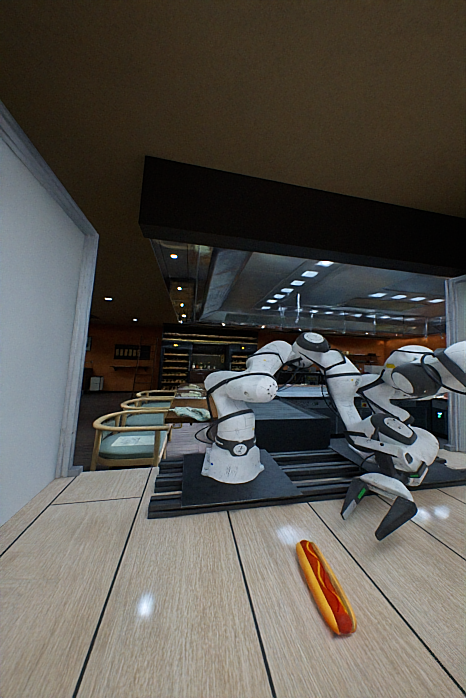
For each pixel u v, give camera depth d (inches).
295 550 17.57
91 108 31.97
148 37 24.69
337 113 31.60
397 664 11.07
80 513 20.92
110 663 10.78
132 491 24.59
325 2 21.90
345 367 29.69
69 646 11.35
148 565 15.91
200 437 114.53
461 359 16.29
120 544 17.61
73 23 23.83
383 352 318.45
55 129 35.12
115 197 49.73
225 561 16.42
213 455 25.88
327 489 24.16
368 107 30.74
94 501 22.70
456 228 52.20
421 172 40.79
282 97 29.90
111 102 31.13
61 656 10.97
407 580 15.41
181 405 80.09
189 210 39.95
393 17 22.71
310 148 36.90
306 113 31.73
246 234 41.77
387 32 23.75
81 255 28.87
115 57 26.43
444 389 19.20
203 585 14.63
